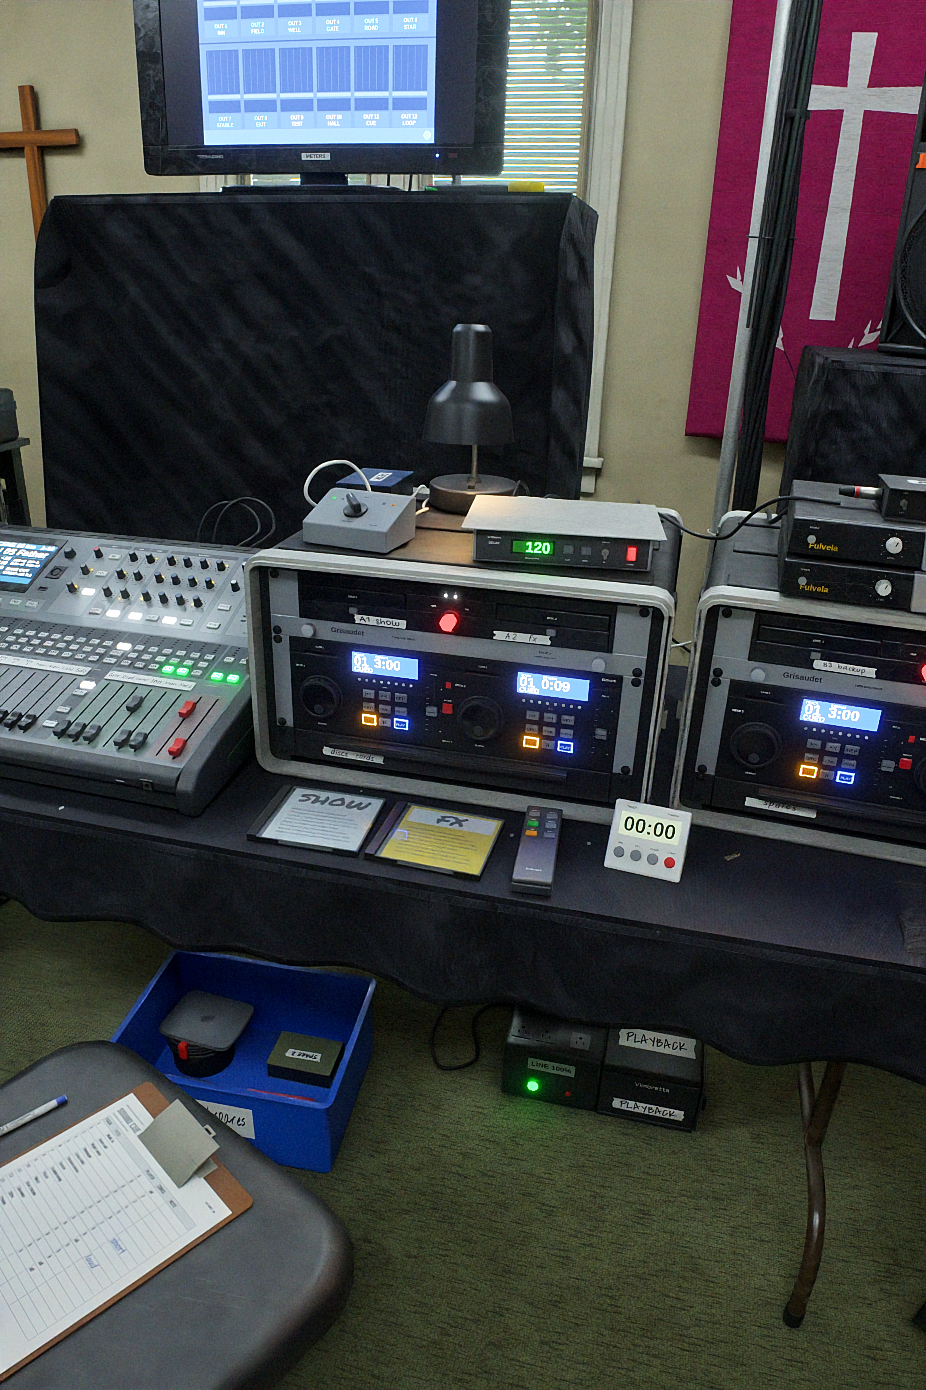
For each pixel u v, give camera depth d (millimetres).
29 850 1180
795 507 1048
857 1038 1002
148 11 1595
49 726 1233
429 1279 1365
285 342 1670
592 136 2596
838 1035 1002
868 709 1067
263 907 1122
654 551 1224
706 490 2918
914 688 1043
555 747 1169
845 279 2538
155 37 1611
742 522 1170
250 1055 1759
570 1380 1234
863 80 2338
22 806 1177
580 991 1046
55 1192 955
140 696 1261
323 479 1760
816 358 2053
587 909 1018
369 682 1198
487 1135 1611
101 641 1399
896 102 2338
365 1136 1602
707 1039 1040
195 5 1582
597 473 2982
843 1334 1293
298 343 1668
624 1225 1455
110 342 1770
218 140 1670
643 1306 1332
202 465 1810
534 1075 1656
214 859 1112
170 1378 793
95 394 1818
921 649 1022
